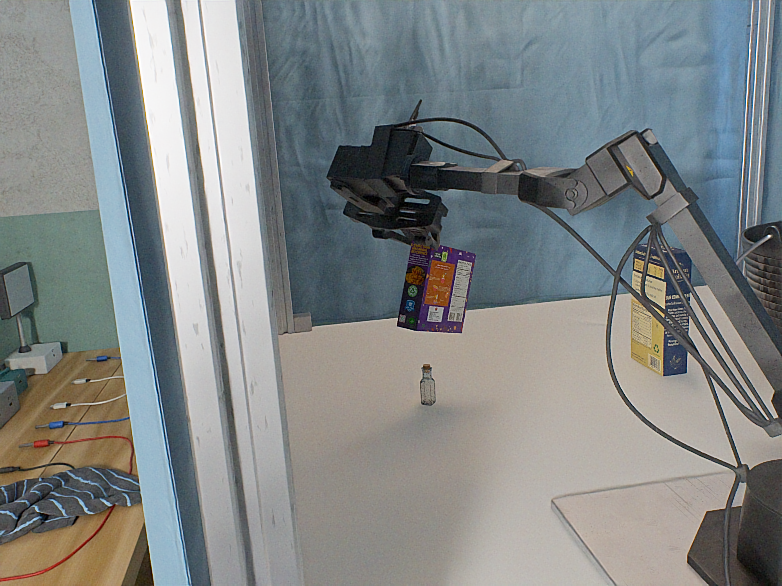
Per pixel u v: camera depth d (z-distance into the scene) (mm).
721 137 1638
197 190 267
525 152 1573
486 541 701
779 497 580
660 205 586
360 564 677
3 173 1823
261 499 291
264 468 288
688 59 1570
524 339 1356
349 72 1453
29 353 1766
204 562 395
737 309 574
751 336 572
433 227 849
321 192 1506
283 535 296
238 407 289
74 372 1745
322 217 1519
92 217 1883
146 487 313
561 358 1233
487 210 1577
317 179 1499
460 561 672
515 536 707
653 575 614
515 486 805
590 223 1620
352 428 994
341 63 1447
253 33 1361
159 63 246
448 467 861
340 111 1469
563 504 738
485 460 873
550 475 825
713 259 576
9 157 1817
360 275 1551
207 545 292
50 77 1790
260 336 275
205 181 267
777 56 1551
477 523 734
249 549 305
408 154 747
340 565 678
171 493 288
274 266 1463
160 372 349
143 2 241
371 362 1278
